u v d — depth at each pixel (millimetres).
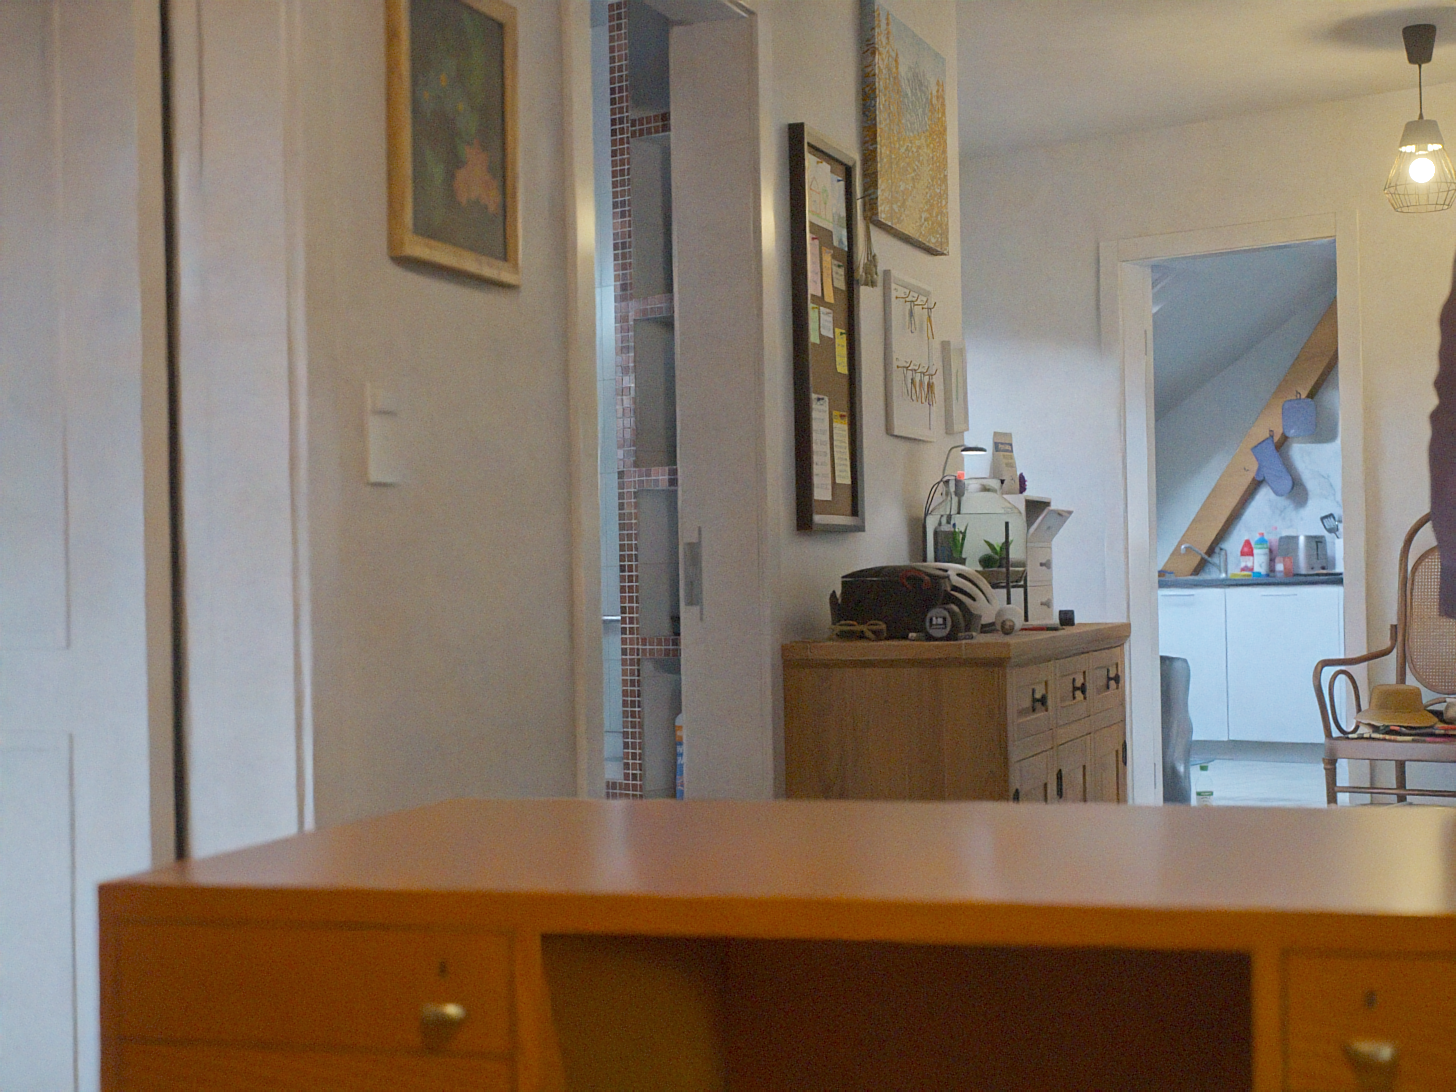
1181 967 2193
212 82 2819
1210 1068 2185
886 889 1838
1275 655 11587
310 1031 1930
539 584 3474
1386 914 1679
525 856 2103
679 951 2200
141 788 2819
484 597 3291
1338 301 7653
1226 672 11767
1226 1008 2181
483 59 3286
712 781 4480
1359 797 7617
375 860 2097
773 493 4487
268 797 2794
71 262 2882
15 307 2938
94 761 2863
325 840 2267
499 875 1973
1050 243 8402
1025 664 4564
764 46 4495
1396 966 1676
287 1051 1936
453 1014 1882
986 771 4407
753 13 4452
